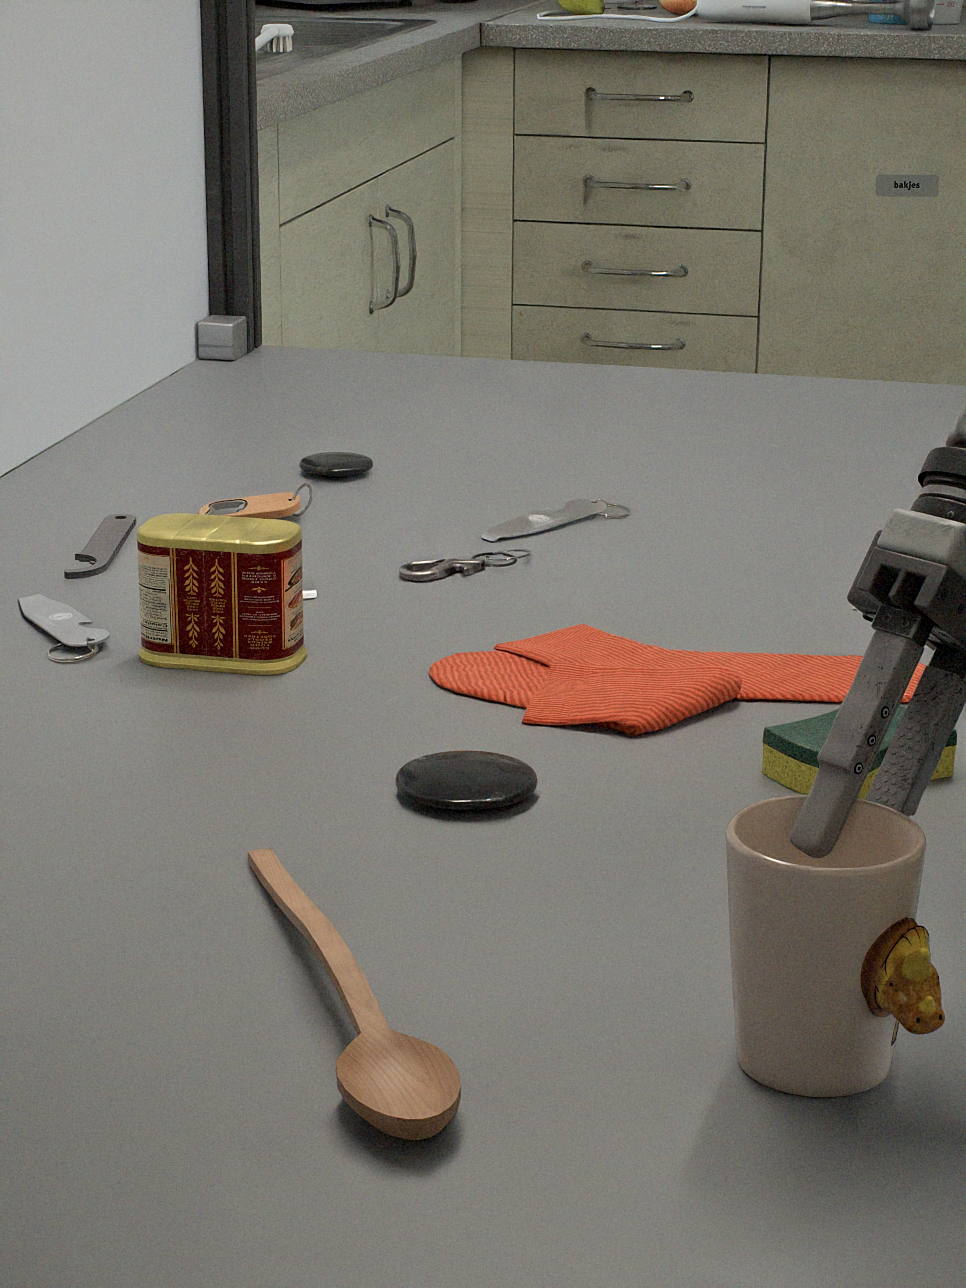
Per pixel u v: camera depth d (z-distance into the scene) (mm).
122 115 2120
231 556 1480
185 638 1504
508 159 4117
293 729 1413
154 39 2178
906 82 3930
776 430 2094
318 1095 1013
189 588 1493
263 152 3123
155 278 2227
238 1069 1033
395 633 1577
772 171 4022
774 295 4085
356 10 4241
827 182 4008
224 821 1285
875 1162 965
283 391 2223
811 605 1637
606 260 4132
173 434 2069
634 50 3976
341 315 3518
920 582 1038
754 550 1757
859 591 1072
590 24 3999
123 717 1430
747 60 3977
